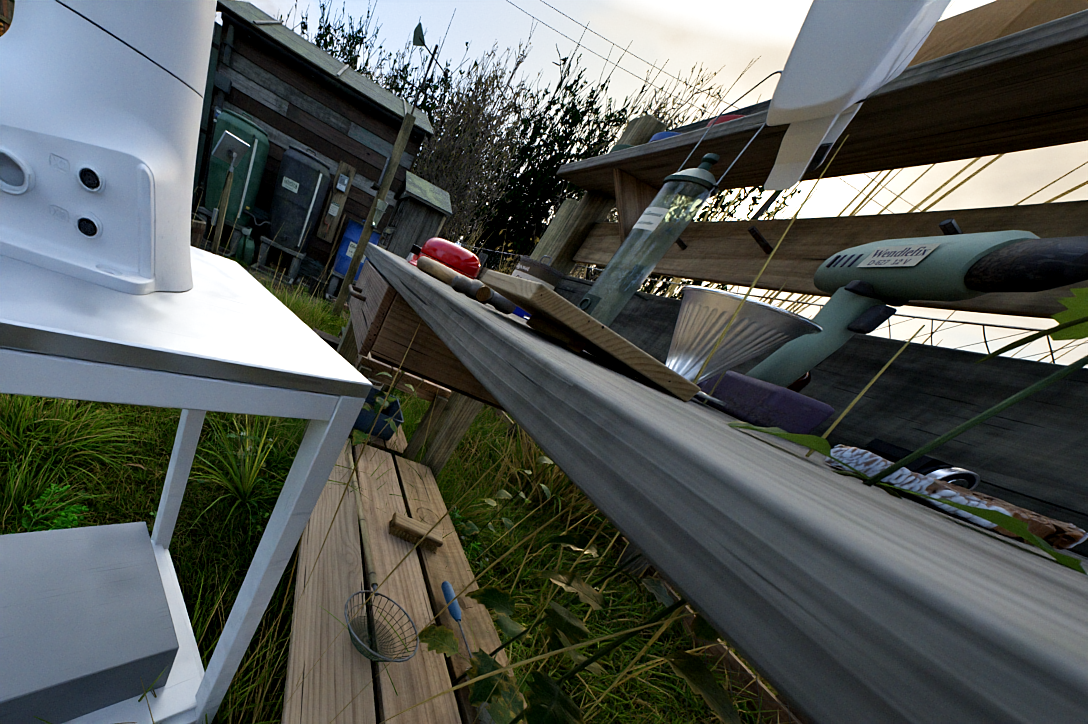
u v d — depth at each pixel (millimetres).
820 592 97
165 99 298
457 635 898
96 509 1038
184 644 701
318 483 426
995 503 357
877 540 105
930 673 83
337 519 1072
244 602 516
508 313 602
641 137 1091
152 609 623
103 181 294
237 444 1485
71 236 307
